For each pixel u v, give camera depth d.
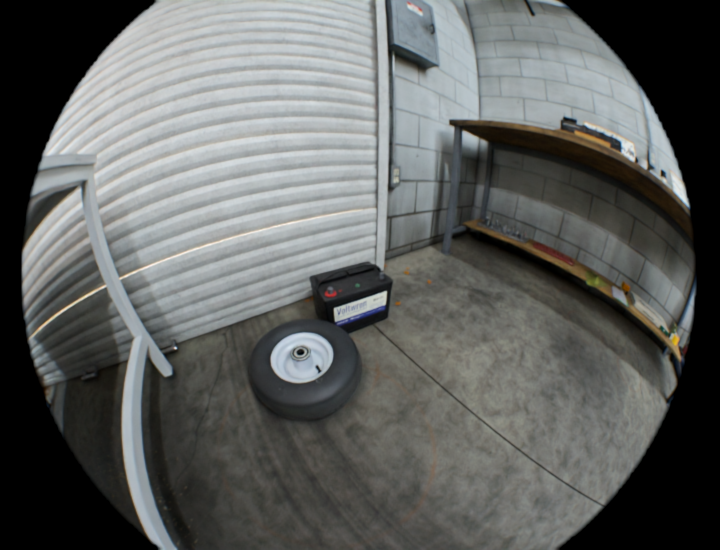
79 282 0.264
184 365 0.555
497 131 0.831
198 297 0.657
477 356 0.632
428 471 0.331
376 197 0.962
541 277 1.081
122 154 0.282
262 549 0.114
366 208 0.963
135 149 0.314
